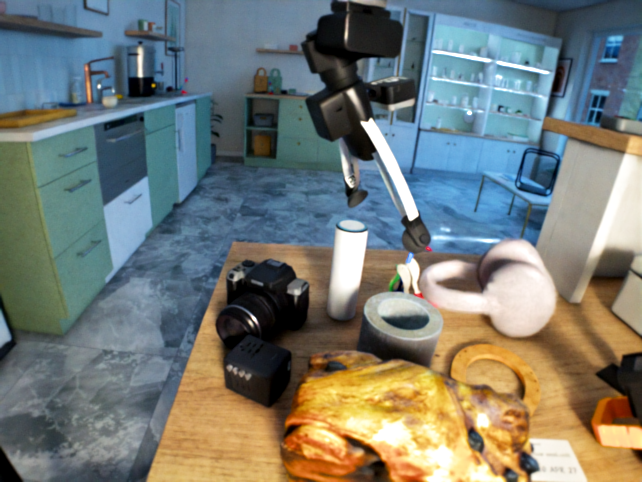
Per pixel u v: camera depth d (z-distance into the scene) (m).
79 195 1.449
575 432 0.383
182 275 2.019
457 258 0.815
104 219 1.691
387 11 0.339
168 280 1.956
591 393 0.442
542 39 4.062
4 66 1.499
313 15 4.201
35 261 1.287
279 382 0.413
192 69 4.397
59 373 1.250
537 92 4.447
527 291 0.507
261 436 0.369
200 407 0.395
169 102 2.419
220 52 4.332
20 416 1.047
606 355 0.518
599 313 0.633
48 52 1.810
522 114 4.570
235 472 0.326
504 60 4.246
